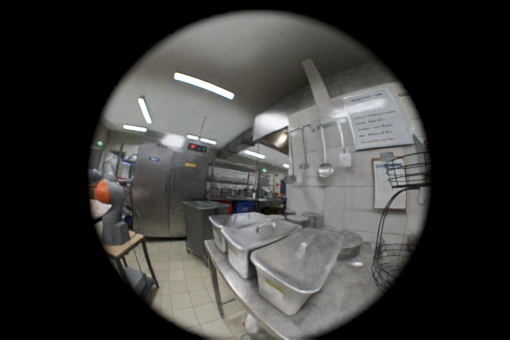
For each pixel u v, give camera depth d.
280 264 0.180
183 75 0.991
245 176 6.254
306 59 0.821
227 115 2.379
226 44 0.658
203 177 1.826
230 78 1.285
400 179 0.283
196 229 1.120
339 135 0.633
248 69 1.120
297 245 0.263
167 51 0.475
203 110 2.096
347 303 0.097
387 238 0.294
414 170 0.213
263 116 1.640
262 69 1.117
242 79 1.323
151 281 0.376
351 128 0.545
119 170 3.341
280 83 1.374
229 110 2.184
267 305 0.149
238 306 0.518
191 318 0.265
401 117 0.239
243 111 2.234
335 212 0.613
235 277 0.253
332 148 0.677
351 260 0.276
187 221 1.221
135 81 0.643
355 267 0.226
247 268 0.249
